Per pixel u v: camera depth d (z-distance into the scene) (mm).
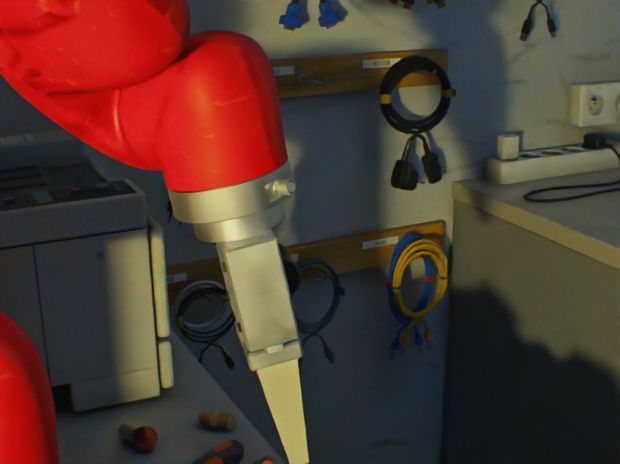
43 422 452
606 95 1694
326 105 1479
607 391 1322
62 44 439
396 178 1501
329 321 1528
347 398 1659
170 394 954
